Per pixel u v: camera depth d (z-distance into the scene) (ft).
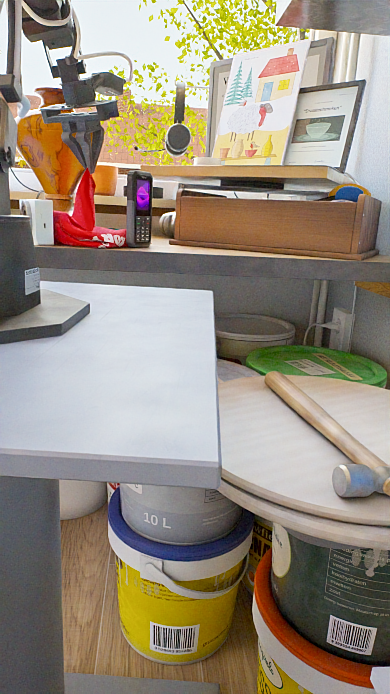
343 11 2.968
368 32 3.272
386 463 1.693
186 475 0.592
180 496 2.512
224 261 2.616
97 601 3.289
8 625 1.313
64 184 3.244
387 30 3.221
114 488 3.688
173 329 1.256
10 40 1.141
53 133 2.984
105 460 0.590
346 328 3.842
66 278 4.552
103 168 4.015
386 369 3.298
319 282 4.332
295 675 2.050
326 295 4.182
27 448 0.598
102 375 0.877
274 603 2.279
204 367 0.955
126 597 2.853
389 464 1.687
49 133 2.981
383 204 3.407
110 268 2.575
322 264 2.666
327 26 3.209
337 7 2.918
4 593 1.281
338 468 1.466
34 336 1.091
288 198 4.700
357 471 1.437
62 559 3.665
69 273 4.542
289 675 2.075
